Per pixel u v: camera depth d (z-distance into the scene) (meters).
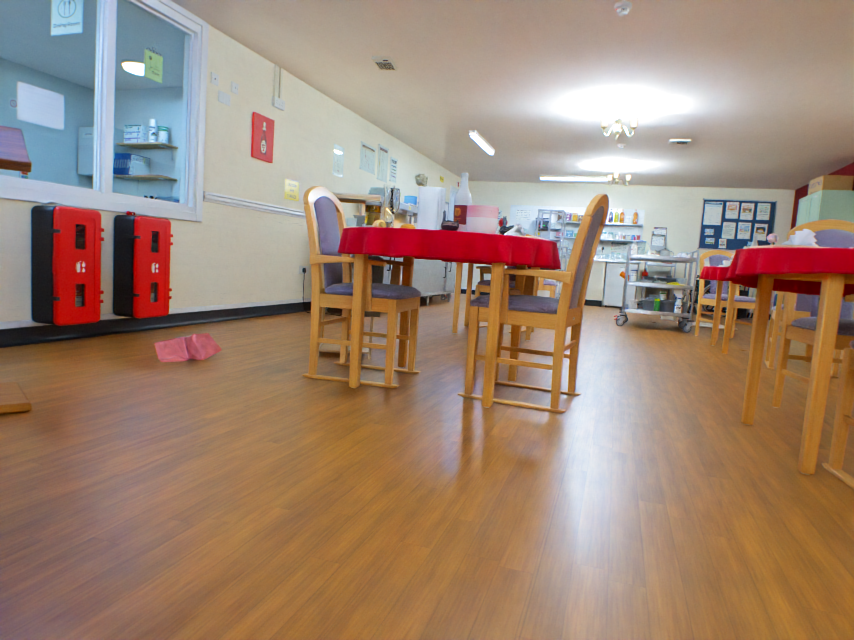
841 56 4.201
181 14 4.177
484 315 2.672
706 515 1.534
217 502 1.419
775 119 5.968
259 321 5.125
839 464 1.944
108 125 3.713
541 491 1.633
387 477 1.663
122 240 3.796
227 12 4.219
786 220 10.290
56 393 2.303
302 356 3.527
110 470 1.567
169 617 0.962
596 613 1.058
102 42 3.629
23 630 0.898
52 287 3.252
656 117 6.256
